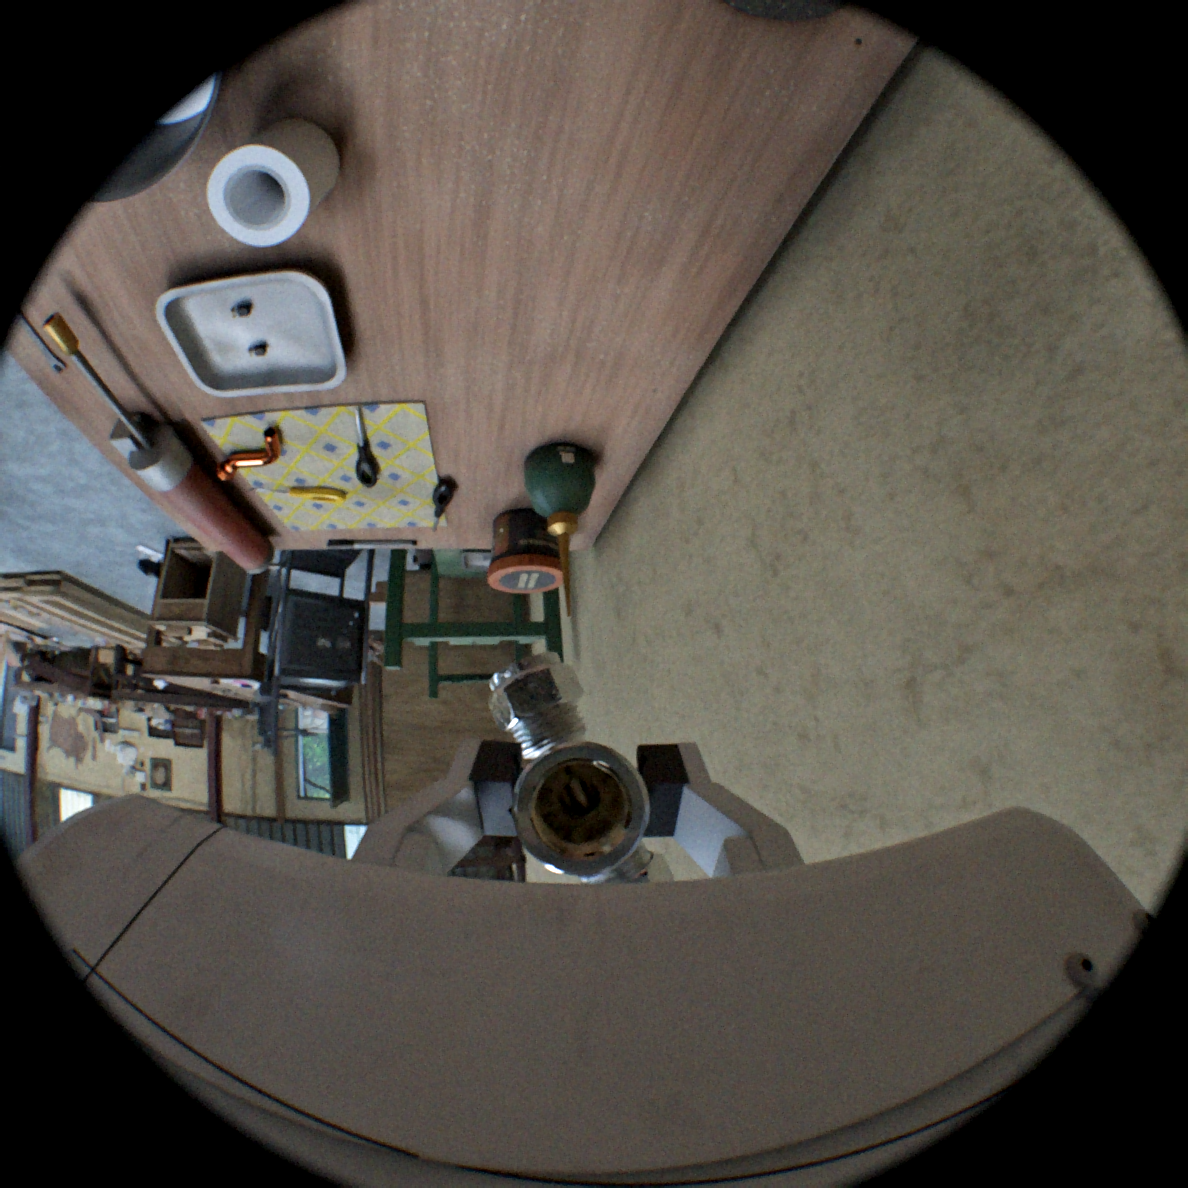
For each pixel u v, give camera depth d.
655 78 0.118
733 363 0.305
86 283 0.119
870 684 0.193
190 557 1.940
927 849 0.051
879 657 0.188
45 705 3.711
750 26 0.085
